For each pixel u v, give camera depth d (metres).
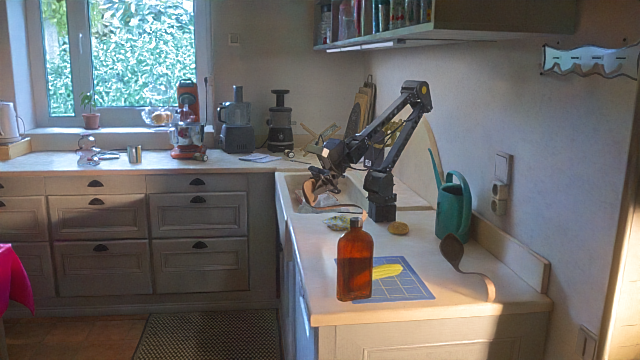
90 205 2.839
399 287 1.365
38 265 2.895
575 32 1.195
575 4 1.179
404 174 2.511
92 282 2.942
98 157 3.007
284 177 2.779
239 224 2.983
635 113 0.983
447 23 1.150
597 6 1.112
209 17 3.317
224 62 3.384
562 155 1.262
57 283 2.945
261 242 3.040
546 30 1.184
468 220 1.625
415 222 1.931
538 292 1.344
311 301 1.285
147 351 2.633
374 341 1.269
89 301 2.985
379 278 1.420
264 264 3.074
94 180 2.818
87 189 2.826
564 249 1.260
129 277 2.965
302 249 1.640
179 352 2.632
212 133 3.452
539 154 1.367
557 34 1.197
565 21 1.185
